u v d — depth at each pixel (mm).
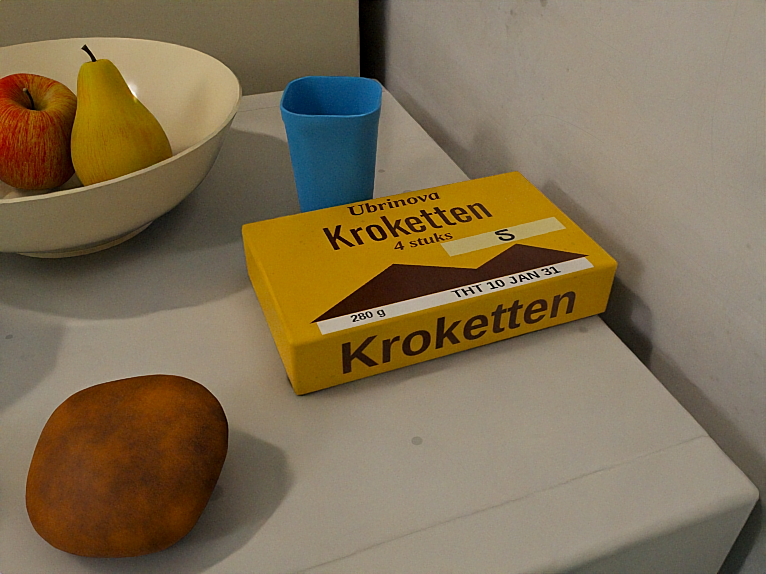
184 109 565
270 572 304
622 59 425
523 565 307
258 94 703
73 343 416
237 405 379
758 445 387
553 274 406
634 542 320
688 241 404
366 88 482
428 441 361
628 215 451
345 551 312
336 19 745
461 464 349
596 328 430
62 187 544
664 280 431
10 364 402
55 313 437
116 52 579
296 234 436
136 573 303
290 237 434
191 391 323
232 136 630
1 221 393
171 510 293
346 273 405
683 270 414
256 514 326
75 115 497
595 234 490
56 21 653
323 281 399
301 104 486
